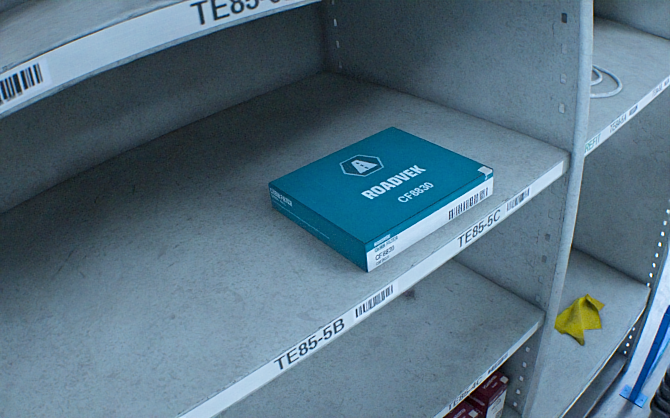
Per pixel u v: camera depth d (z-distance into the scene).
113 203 0.827
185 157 0.928
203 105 1.063
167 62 0.973
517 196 0.736
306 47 1.165
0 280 0.688
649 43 1.319
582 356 1.659
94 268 0.689
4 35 0.412
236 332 0.569
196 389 0.508
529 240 0.970
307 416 0.880
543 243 0.944
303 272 0.640
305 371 0.963
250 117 1.038
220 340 0.562
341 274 0.630
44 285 0.669
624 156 1.746
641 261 1.859
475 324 1.009
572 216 0.856
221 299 0.615
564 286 1.949
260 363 0.530
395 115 0.974
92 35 0.306
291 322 0.574
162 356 0.548
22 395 0.506
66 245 0.743
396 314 1.057
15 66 0.279
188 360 0.541
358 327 1.040
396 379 0.925
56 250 0.736
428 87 1.005
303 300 0.600
